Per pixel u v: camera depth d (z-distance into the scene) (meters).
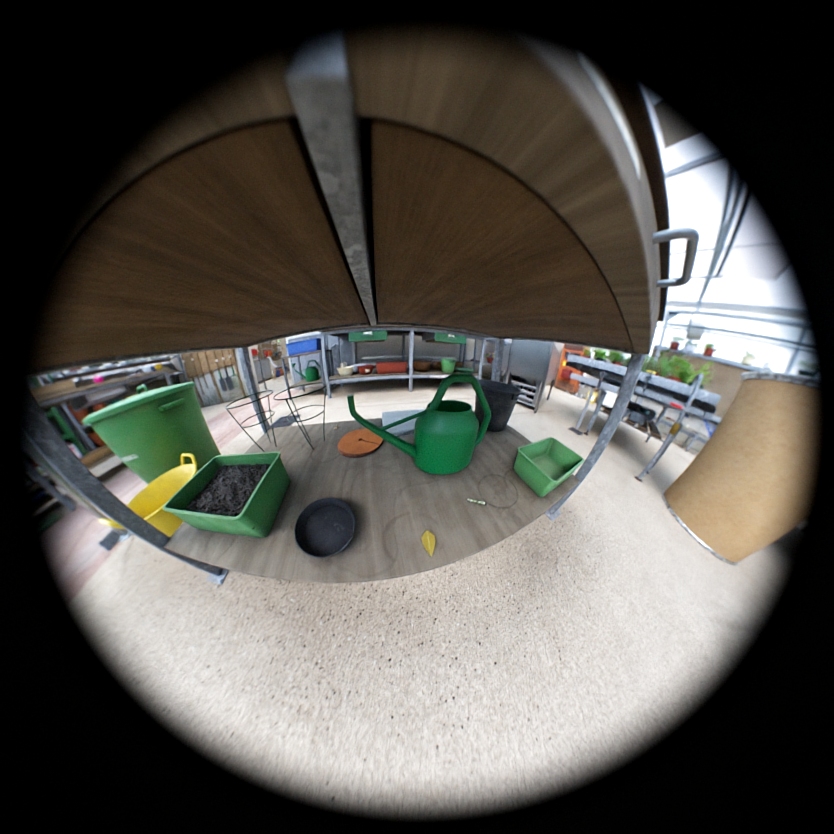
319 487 0.322
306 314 0.253
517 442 0.550
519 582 0.237
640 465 0.502
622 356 0.591
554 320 0.210
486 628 0.148
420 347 2.479
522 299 0.172
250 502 0.151
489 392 0.558
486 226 0.055
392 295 0.229
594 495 0.436
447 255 0.102
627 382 0.180
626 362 0.600
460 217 0.051
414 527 0.261
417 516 0.285
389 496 0.330
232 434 0.777
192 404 0.261
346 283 0.155
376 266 0.123
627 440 0.862
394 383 2.368
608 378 0.730
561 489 0.309
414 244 0.087
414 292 0.216
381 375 1.768
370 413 1.289
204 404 1.409
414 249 0.095
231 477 0.204
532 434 1.031
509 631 0.129
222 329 0.141
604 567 0.167
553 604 0.151
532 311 0.208
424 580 0.279
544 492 0.287
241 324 0.165
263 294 0.108
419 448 0.386
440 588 0.257
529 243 0.059
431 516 0.286
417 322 0.513
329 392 1.628
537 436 1.002
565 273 0.074
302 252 0.068
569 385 3.097
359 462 0.431
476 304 0.250
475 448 0.517
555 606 0.144
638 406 0.740
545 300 0.147
